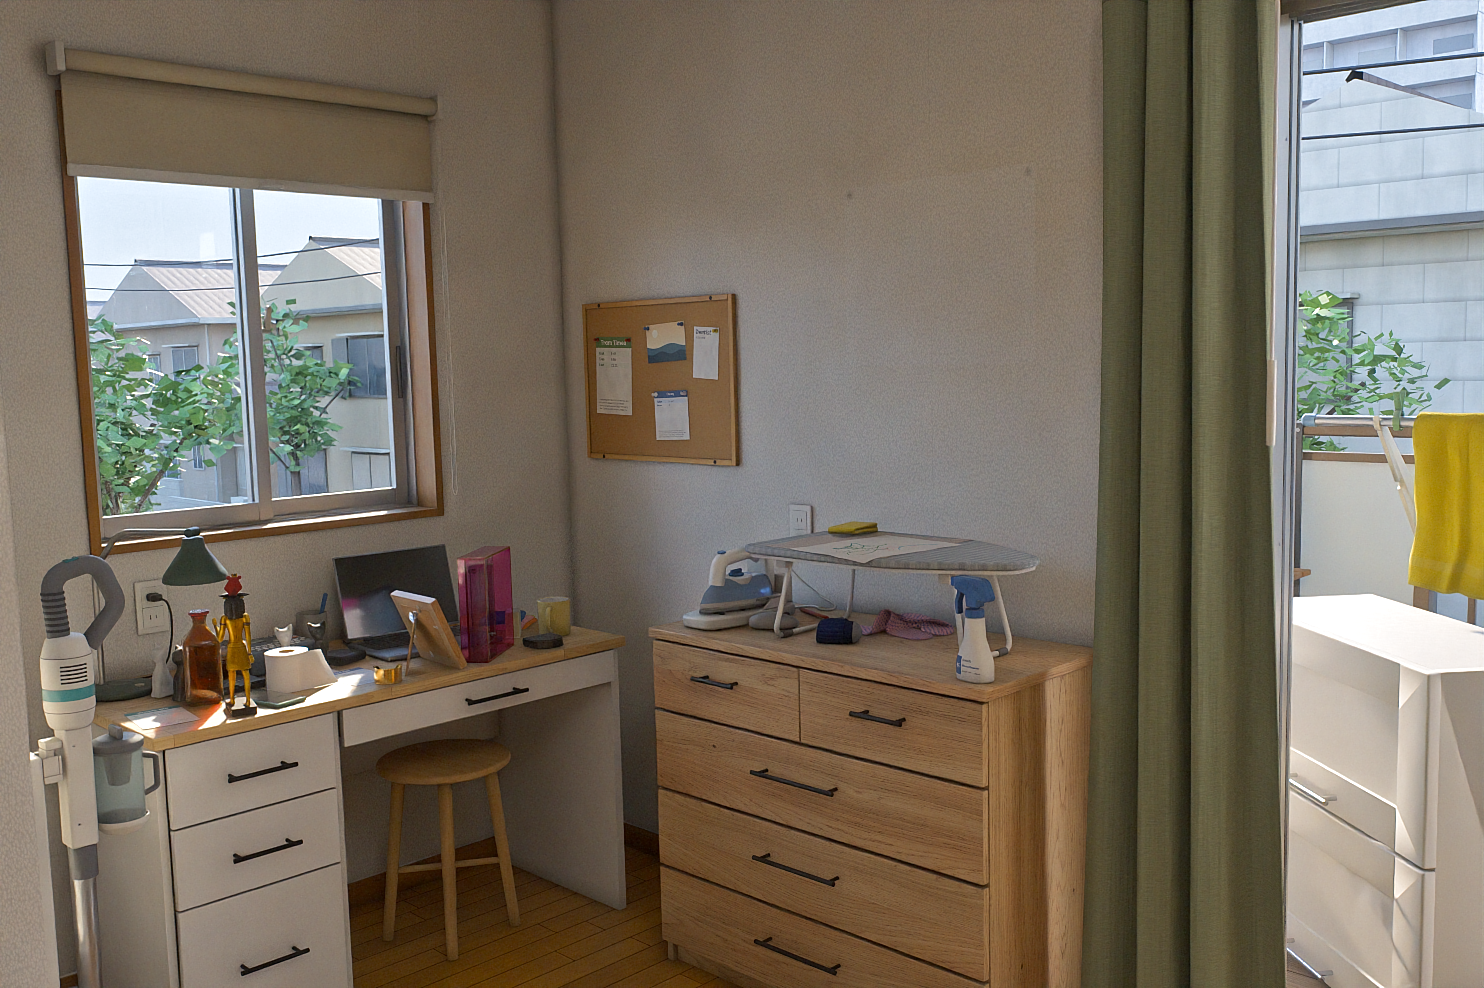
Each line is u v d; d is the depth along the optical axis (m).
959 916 2.443
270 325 3.260
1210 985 2.326
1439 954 2.527
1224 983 2.339
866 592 3.089
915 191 2.889
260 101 3.092
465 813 3.640
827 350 3.105
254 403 3.240
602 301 3.657
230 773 2.581
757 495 3.308
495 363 3.630
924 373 2.916
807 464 3.181
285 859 2.673
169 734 2.492
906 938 2.536
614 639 3.252
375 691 2.789
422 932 3.244
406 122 3.364
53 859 2.882
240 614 2.613
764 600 3.021
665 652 2.951
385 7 3.336
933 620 2.873
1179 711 2.338
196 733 2.520
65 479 2.857
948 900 2.457
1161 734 2.317
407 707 2.855
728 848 2.865
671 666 2.941
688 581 3.515
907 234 2.914
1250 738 2.353
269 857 2.648
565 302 3.771
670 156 3.416
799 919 2.733
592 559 3.790
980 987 2.424
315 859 2.720
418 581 3.351
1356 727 2.723
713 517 3.426
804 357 3.157
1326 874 2.859
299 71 3.184
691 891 2.963
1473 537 3.162
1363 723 2.697
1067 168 2.628
